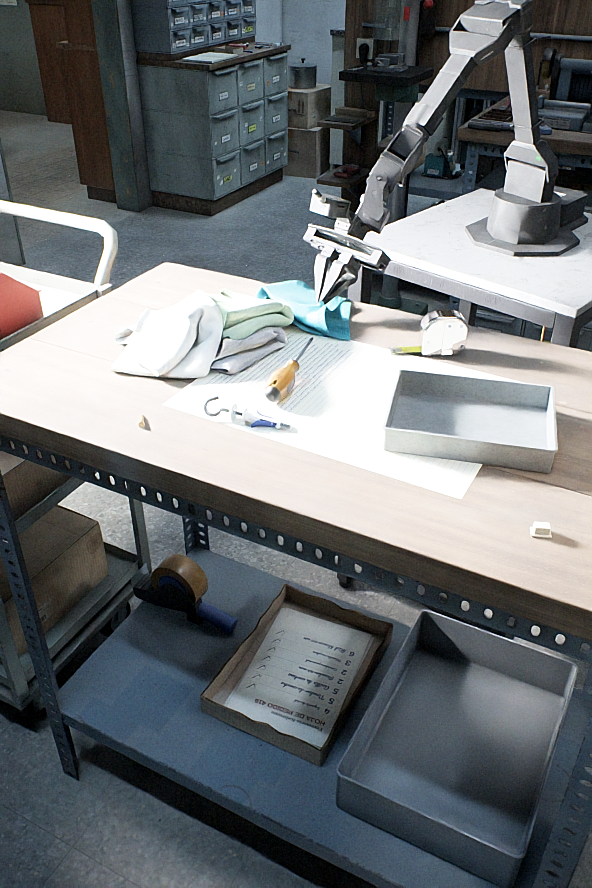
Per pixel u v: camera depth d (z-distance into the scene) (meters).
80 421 1.012
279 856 1.443
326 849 1.236
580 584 0.768
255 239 4.180
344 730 1.414
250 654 1.554
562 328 1.277
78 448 0.990
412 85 2.840
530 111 1.343
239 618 1.639
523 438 0.978
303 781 1.331
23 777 1.574
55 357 1.158
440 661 1.542
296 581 2.040
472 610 0.827
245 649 1.537
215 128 4.238
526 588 0.763
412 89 2.848
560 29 2.689
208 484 0.907
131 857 1.441
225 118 4.297
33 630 1.325
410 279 1.453
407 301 3.405
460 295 1.390
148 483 0.958
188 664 1.538
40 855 1.443
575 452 0.957
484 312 2.728
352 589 2.016
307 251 4.033
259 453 0.953
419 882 1.191
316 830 1.259
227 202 4.603
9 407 1.041
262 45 4.521
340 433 0.989
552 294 1.293
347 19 3.006
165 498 0.977
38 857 1.440
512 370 1.128
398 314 1.284
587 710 1.449
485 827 1.261
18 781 1.567
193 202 4.502
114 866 1.427
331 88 4.851
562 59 2.411
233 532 0.948
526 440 0.974
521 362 1.148
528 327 2.695
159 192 4.579
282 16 5.353
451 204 1.693
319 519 0.850
